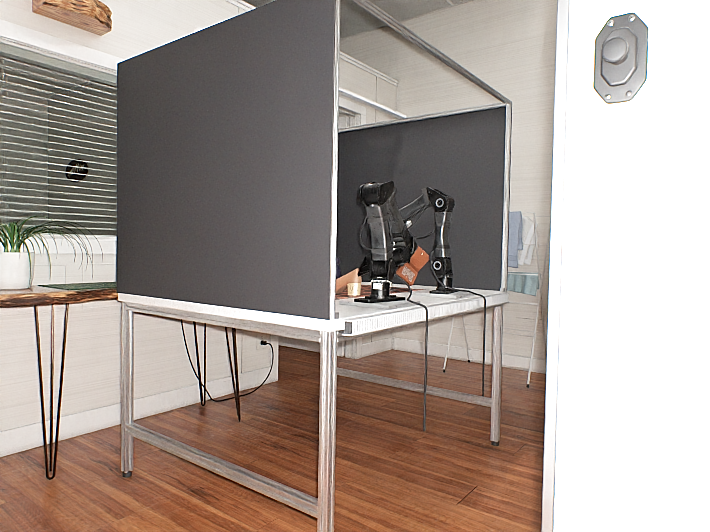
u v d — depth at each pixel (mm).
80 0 2226
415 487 1989
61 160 5202
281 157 1451
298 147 1410
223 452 2293
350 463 2200
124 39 2591
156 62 1823
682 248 611
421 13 4458
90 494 1887
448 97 4352
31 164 5275
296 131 1414
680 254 613
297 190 1415
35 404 2314
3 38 2166
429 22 4453
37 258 2301
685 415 612
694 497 607
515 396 3259
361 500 1879
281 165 1451
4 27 2155
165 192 1801
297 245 1418
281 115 1449
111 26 2422
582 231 680
